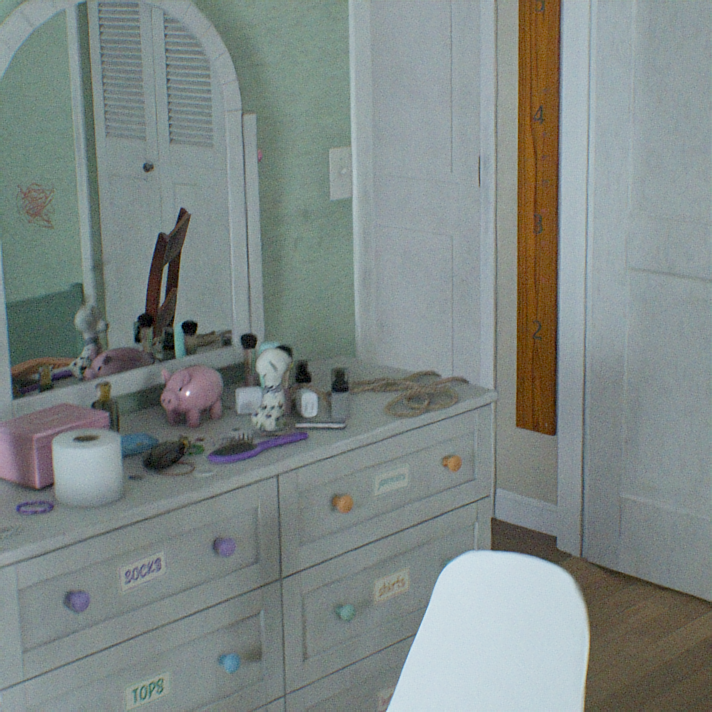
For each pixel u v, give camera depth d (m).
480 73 4.442
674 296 3.983
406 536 3.063
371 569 3.015
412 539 3.077
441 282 4.722
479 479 3.201
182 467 2.748
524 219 4.431
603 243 4.114
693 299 3.943
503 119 4.435
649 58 3.903
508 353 4.590
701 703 3.559
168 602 2.641
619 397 4.172
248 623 2.797
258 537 2.777
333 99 3.381
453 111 4.565
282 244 3.342
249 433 2.934
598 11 3.987
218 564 2.721
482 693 2.229
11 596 2.405
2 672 2.416
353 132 3.428
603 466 4.256
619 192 4.046
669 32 3.847
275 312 3.359
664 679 3.679
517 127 4.405
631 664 3.759
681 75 3.845
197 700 2.737
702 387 3.973
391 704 2.292
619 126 4.007
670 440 4.078
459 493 3.161
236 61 3.168
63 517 2.516
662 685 3.650
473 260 4.615
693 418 4.012
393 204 4.798
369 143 3.462
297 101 3.306
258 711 2.841
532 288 4.459
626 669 3.734
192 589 2.675
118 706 2.608
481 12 4.397
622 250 4.073
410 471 3.052
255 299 3.237
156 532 2.596
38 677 2.468
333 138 3.400
